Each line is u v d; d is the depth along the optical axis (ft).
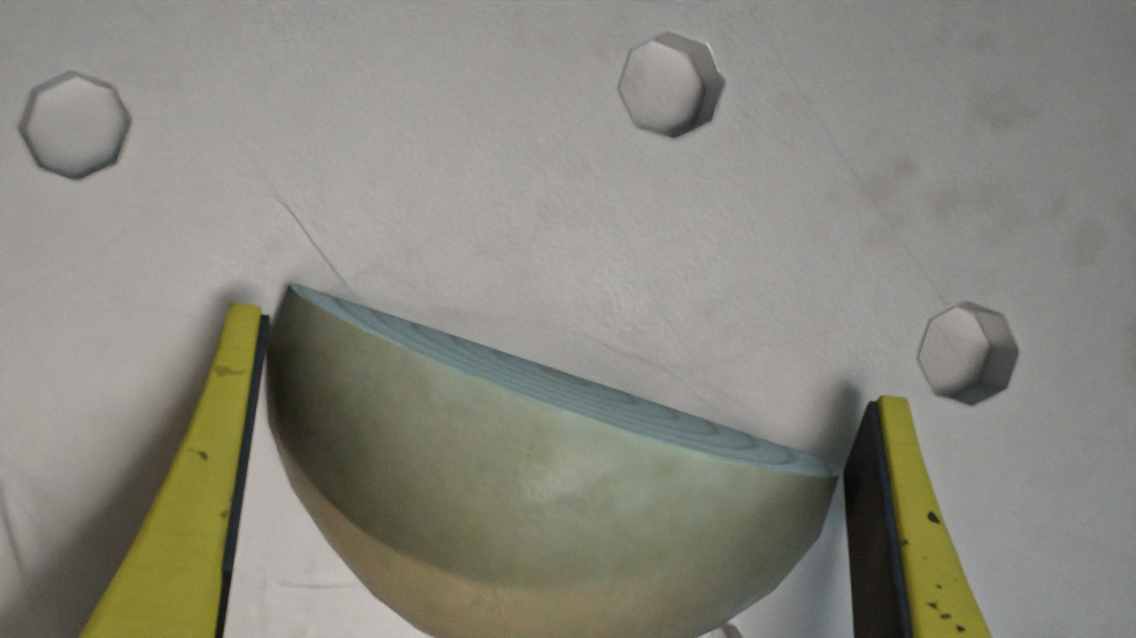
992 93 1.073
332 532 0.996
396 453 0.951
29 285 1.019
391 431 0.951
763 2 1.058
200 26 1.025
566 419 0.933
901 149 1.068
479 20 1.041
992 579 1.079
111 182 1.022
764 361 1.062
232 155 1.028
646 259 1.054
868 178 1.066
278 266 1.032
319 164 1.034
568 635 0.975
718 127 1.057
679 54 1.093
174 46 1.024
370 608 1.042
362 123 1.036
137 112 1.023
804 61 1.061
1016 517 1.080
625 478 0.936
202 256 1.028
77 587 1.025
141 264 1.025
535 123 1.046
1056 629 1.084
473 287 1.044
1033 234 1.077
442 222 1.041
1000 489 1.078
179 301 1.027
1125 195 1.083
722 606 0.999
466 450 0.938
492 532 0.942
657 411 1.028
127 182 1.023
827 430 1.067
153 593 0.861
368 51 1.035
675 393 1.057
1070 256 1.080
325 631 1.039
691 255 1.057
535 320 1.048
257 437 1.033
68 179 1.019
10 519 1.020
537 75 1.045
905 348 1.071
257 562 1.035
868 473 1.002
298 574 1.037
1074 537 1.084
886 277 1.069
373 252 1.038
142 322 1.025
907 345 1.071
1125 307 1.084
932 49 1.069
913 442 1.000
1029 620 1.082
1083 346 1.082
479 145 1.043
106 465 1.025
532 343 1.048
